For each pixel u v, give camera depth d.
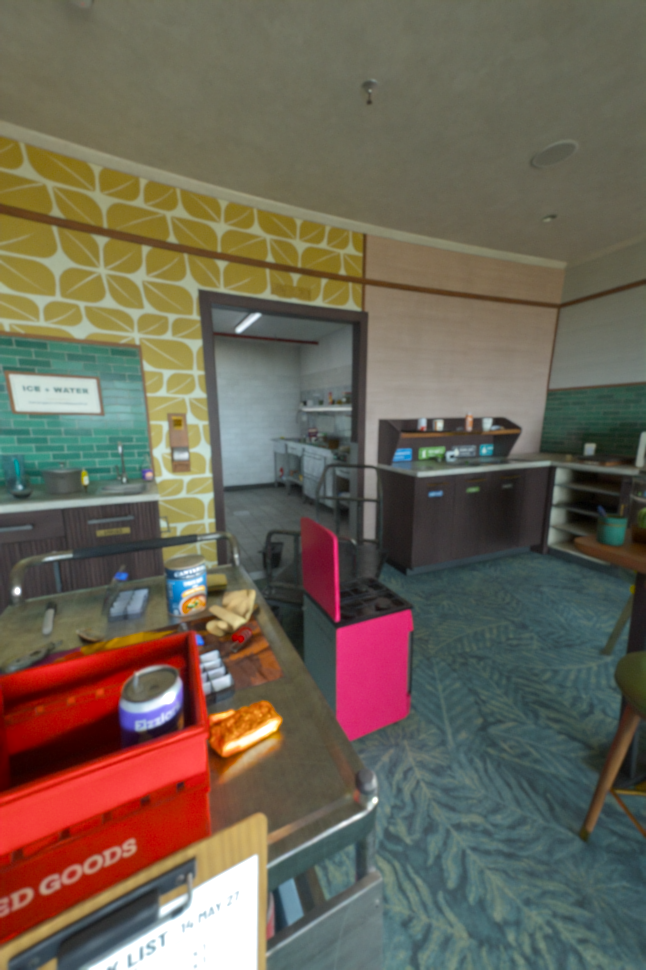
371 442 3.477
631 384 3.583
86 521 2.111
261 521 4.932
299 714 0.596
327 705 0.600
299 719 0.587
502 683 2.035
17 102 2.061
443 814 1.407
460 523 3.333
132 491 2.182
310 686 0.640
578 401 3.987
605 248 3.694
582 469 3.429
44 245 2.351
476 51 1.728
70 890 0.374
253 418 6.784
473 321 3.705
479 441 3.983
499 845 1.326
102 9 1.599
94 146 2.314
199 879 0.345
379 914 0.478
